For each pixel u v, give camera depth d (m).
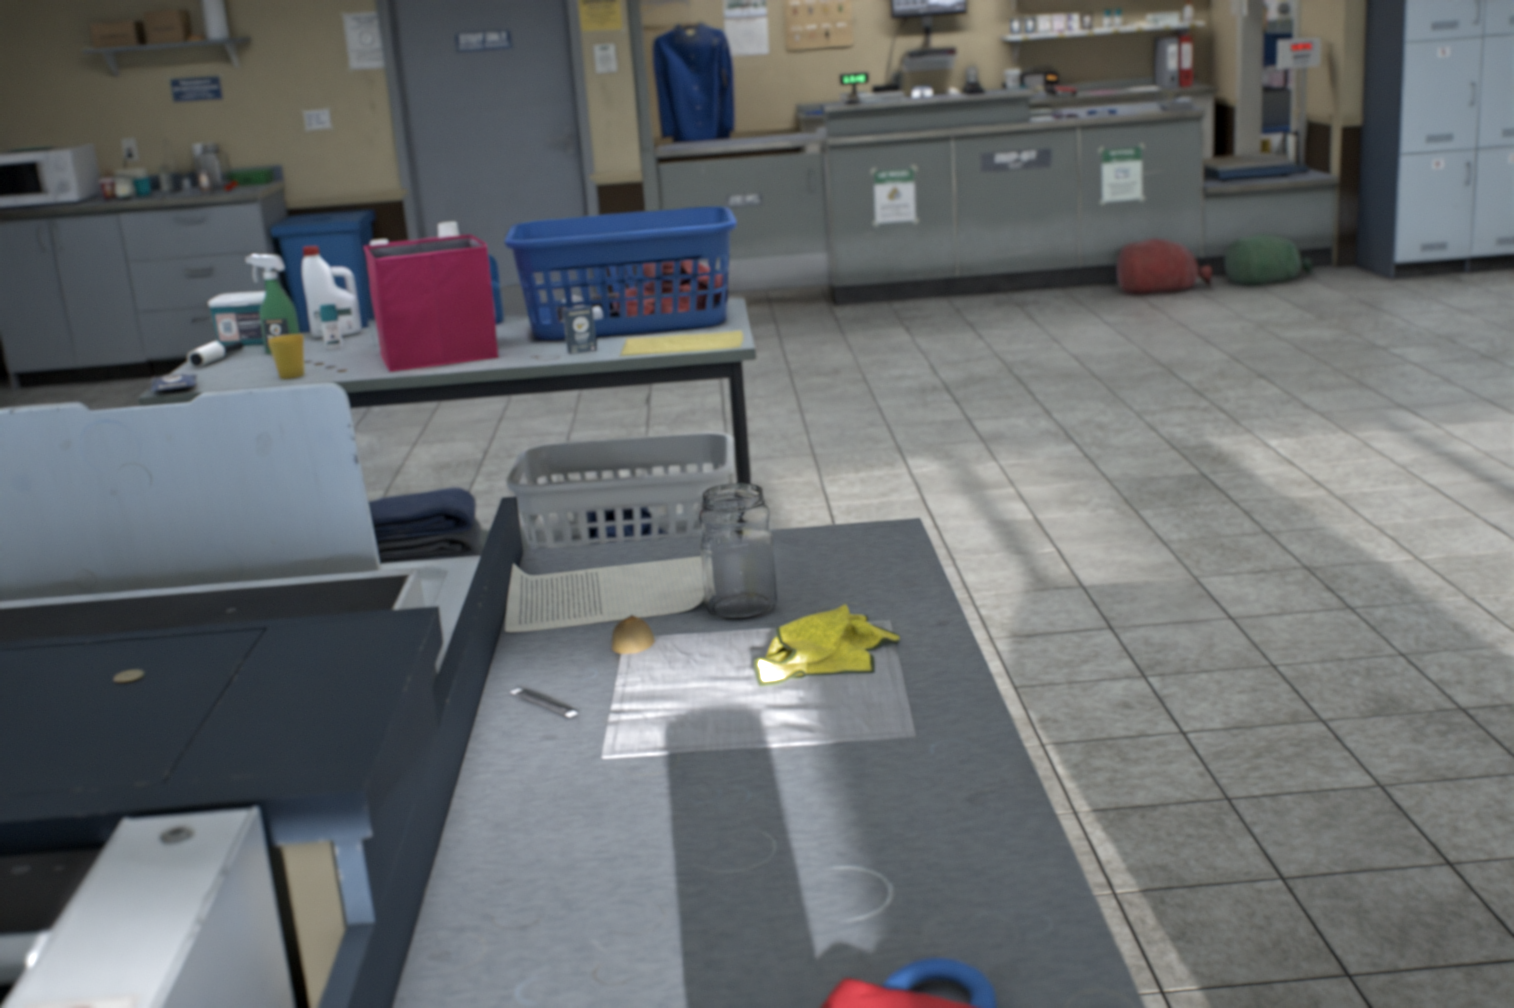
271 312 4.289
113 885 1.121
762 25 10.763
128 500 1.859
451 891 1.504
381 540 4.327
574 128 8.740
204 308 8.331
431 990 1.353
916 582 2.190
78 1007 0.985
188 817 1.207
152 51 8.456
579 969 1.366
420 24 8.550
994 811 1.574
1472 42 8.246
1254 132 10.456
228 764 1.309
